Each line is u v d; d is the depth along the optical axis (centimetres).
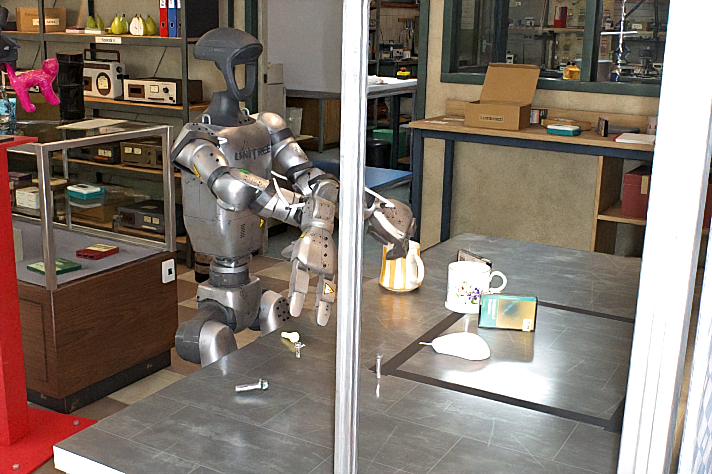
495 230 407.8
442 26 400.1
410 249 183.9
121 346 307.2
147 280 313.9
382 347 154.9
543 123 369.0
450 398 134.8
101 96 487.8
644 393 73.7
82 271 295.6
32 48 548.4
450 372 144.7
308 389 136.9
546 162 387.9
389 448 118.8
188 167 166.8
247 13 454.3
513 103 371.8
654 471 74.5
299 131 841.3
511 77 377.3
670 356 71.7
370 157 697.0
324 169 631.4
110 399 305.0
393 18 1057.1
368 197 173.1
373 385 139.0
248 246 186.7
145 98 461.5
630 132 349.6
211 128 175.1
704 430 97.7
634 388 73.9
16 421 269.4
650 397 74.3
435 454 117.4
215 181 157.9
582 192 382.1
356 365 93.5
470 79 397.6
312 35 534.9
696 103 66.6
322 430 123.5
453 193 415.2
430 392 136.8
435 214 422.7
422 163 380.8
